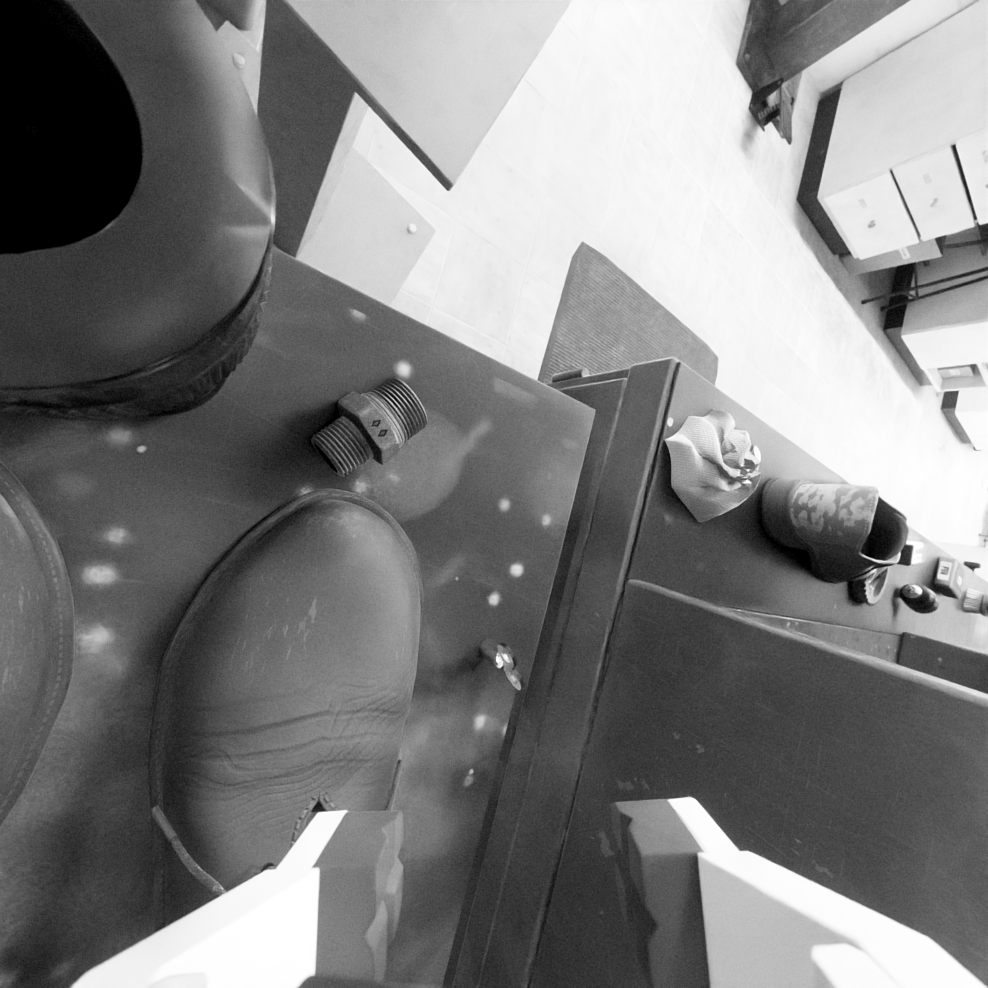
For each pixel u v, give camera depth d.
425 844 0.234
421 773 0.228
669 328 1.604
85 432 0.144
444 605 0.226
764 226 1.908
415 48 0.341
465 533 0.229
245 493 0.171
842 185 1.869
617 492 0.348
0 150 0.078
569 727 0.330
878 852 0.182
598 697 0.320
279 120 0.555
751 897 0.054
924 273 2.706
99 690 0.152
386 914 0.065
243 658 0.146
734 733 0.237
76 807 0.151
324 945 0.058
